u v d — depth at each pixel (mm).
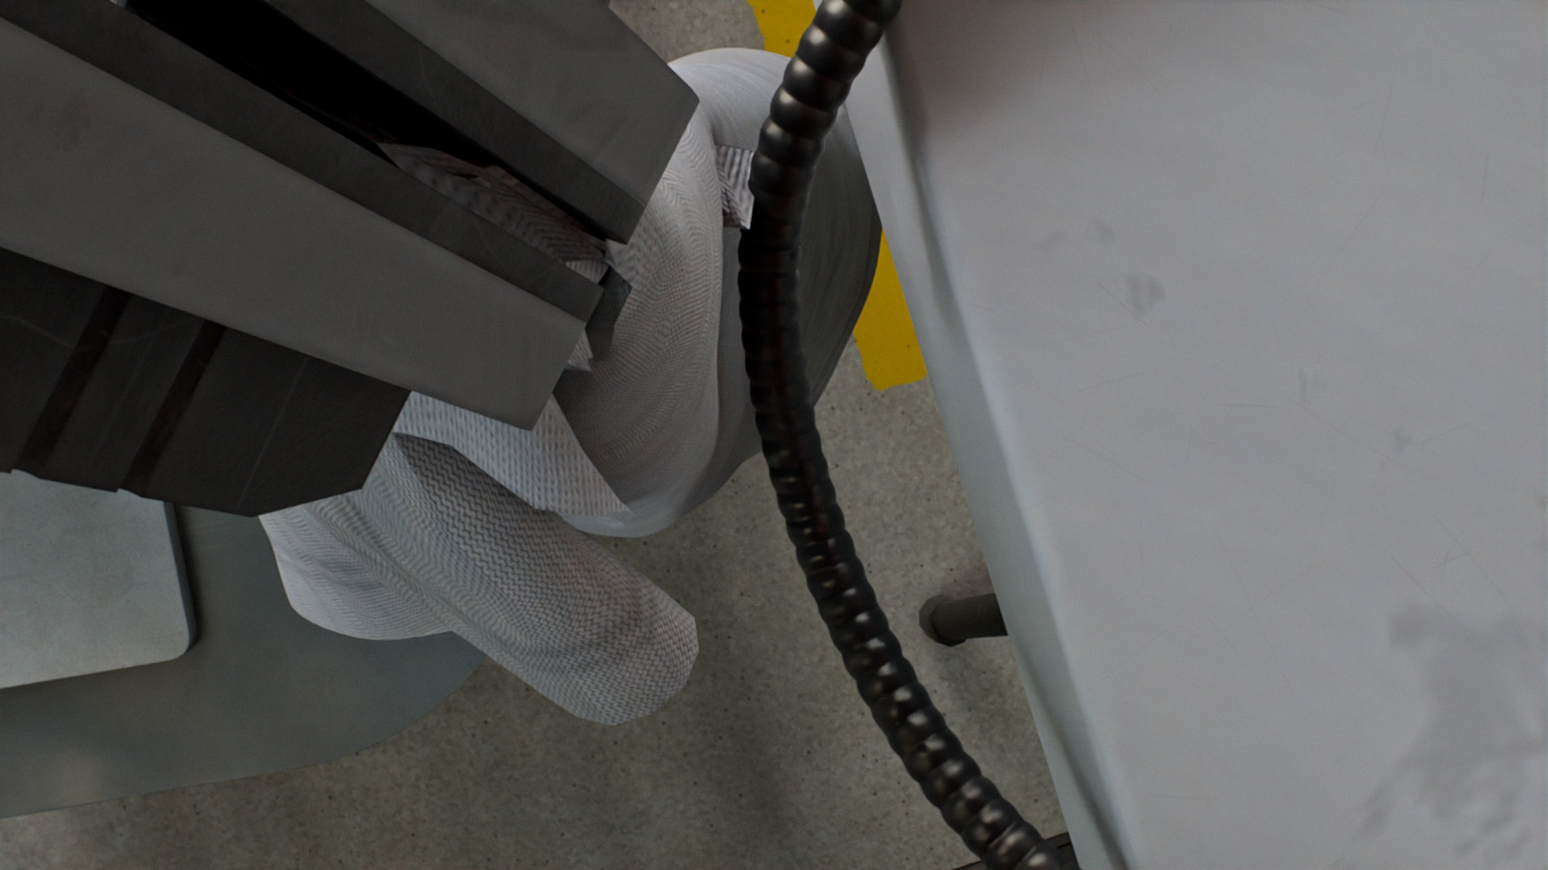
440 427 71
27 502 584
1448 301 164
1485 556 167
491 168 53
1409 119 162
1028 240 162
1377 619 167
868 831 928
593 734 916
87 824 906
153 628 590
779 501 182
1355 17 161
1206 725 167
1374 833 169
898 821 929
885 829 929
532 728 914
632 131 55
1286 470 165
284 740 606
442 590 106
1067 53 160
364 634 141
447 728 911
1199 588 166
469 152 53
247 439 50
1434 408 165
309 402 52
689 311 90
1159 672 166
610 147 54
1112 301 163
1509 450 166
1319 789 168
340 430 54
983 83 160
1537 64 163
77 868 908
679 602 911
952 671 923
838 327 357
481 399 54
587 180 54
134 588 589
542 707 913
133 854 909
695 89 171
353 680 606
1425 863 169
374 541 109
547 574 96
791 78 158
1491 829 169
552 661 104
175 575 589
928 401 908
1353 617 167
